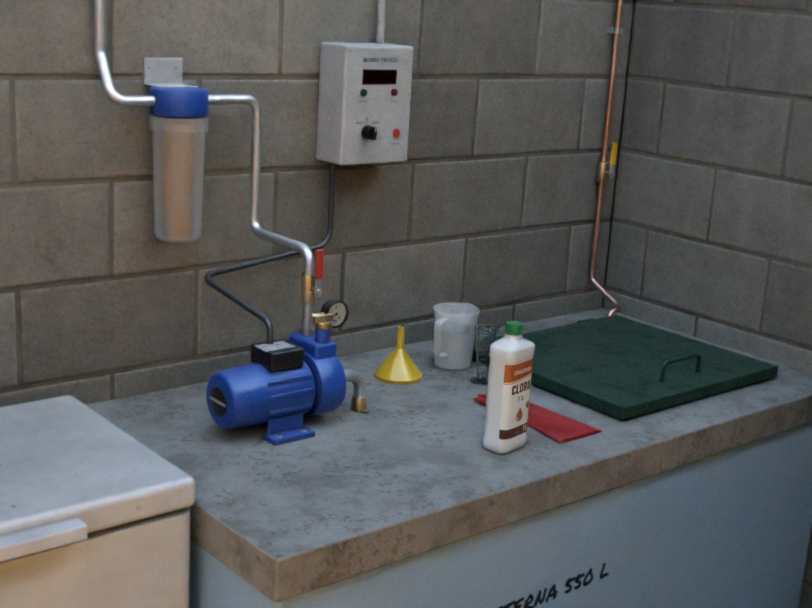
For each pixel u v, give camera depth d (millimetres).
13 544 1796
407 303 3072
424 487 2217
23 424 2213
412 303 3083
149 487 1980
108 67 2340
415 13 2861
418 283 3080
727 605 2910
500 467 2332
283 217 2754
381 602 2110
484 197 3161
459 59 2987
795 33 2989
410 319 3098
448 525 2154
